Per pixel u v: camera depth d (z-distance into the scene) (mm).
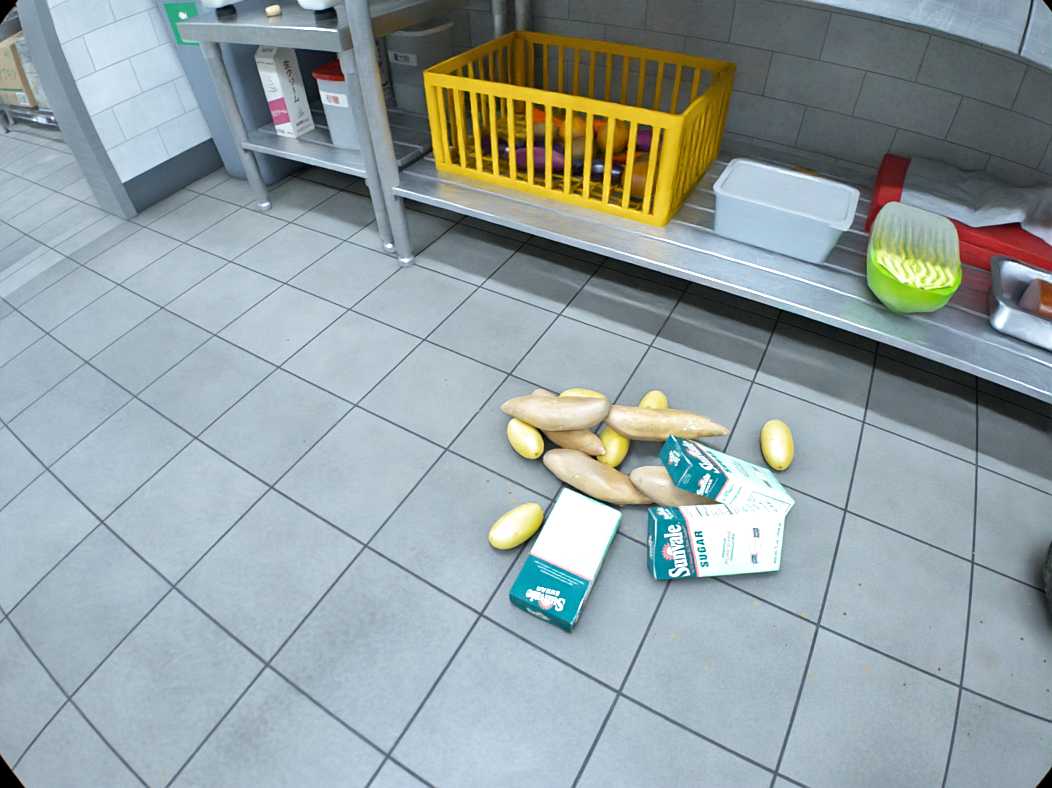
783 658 669
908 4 512
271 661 676
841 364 1025
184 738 607
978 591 711
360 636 700
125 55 1286
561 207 1044
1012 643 655
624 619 711
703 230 990
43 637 681
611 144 931
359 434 930
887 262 781
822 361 1031
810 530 791
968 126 1011
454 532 802
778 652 674
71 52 1161
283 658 679
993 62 910
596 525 755
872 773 569
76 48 1168
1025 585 710
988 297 828
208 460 896
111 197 1433
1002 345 768
